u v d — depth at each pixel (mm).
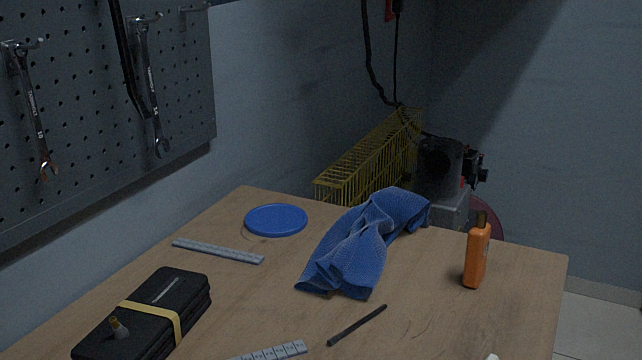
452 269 804
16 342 669
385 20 1610
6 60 582
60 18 633
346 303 734
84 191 708
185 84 846
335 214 953
